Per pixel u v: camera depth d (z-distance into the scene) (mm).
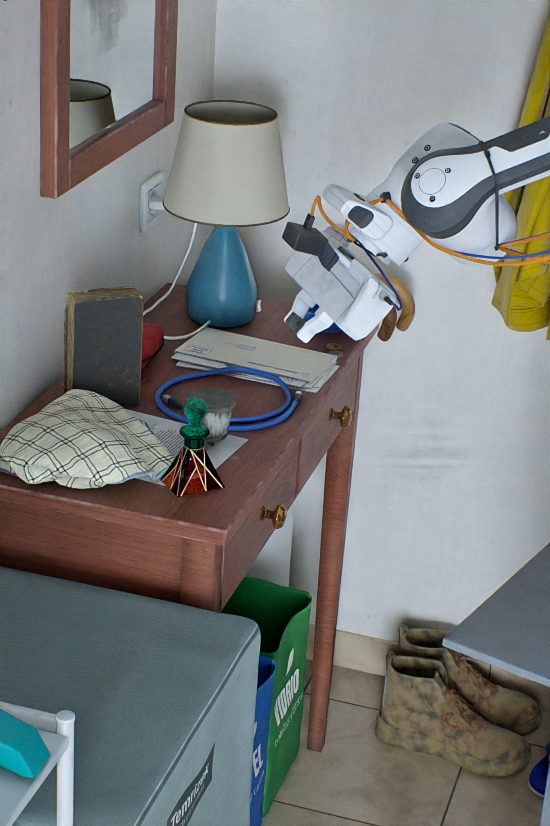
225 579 2098
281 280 2973
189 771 1826
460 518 3052
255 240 2958
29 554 2120
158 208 2635
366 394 3011
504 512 3020
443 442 3002
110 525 2065
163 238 2758
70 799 1572
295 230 1981
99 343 2245
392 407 3005
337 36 2768
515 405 2932
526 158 1851
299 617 2797
